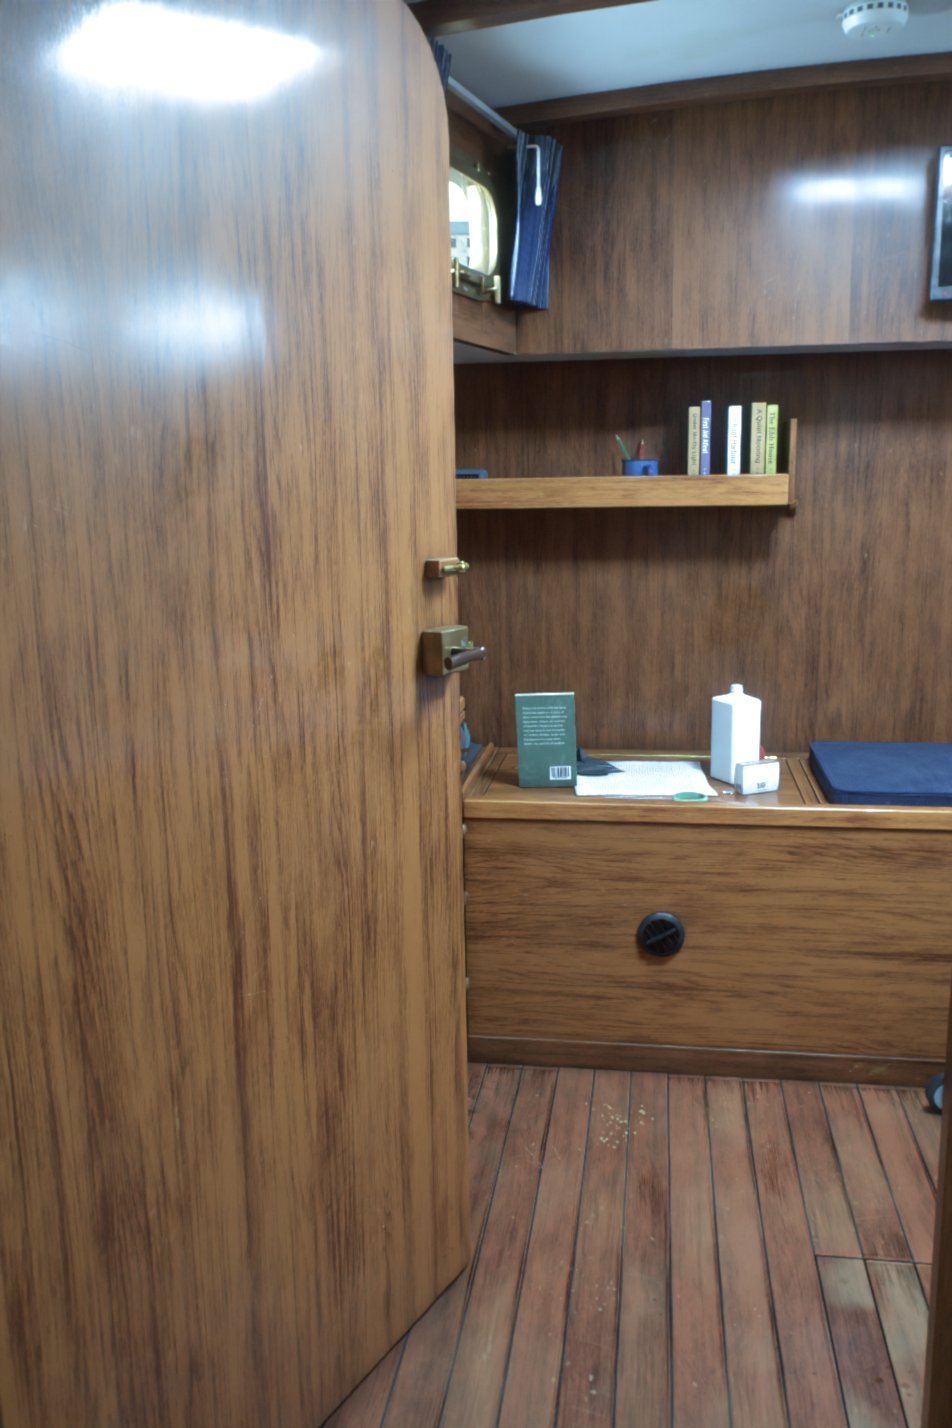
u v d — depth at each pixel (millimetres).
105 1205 1186
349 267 1388
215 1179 1326
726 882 2370
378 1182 1616
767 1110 2312
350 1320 1586
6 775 1039
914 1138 2210
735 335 2425
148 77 1107
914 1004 2364
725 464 2711
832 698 2838
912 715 2819
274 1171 1416
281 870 1378
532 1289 1814
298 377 1327
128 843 1169
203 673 1239
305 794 1404
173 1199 1270
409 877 1615
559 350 2482
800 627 2816
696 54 2103
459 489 2681
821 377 2698
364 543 1460
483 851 2432
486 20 1772
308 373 1341
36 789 1068
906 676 2803
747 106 2338
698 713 2892
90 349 1077
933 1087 2273
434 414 1568
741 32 2013
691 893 2385
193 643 1222
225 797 1284
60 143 1030
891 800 2335
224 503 1243
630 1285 1819
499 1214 2000
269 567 1313
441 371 1574
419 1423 1560
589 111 2268
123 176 1092
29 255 1013
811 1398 1591
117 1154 1194
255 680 1310
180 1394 1307
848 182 2338
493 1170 2127
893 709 2823
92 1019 1149
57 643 1074
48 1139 1116
